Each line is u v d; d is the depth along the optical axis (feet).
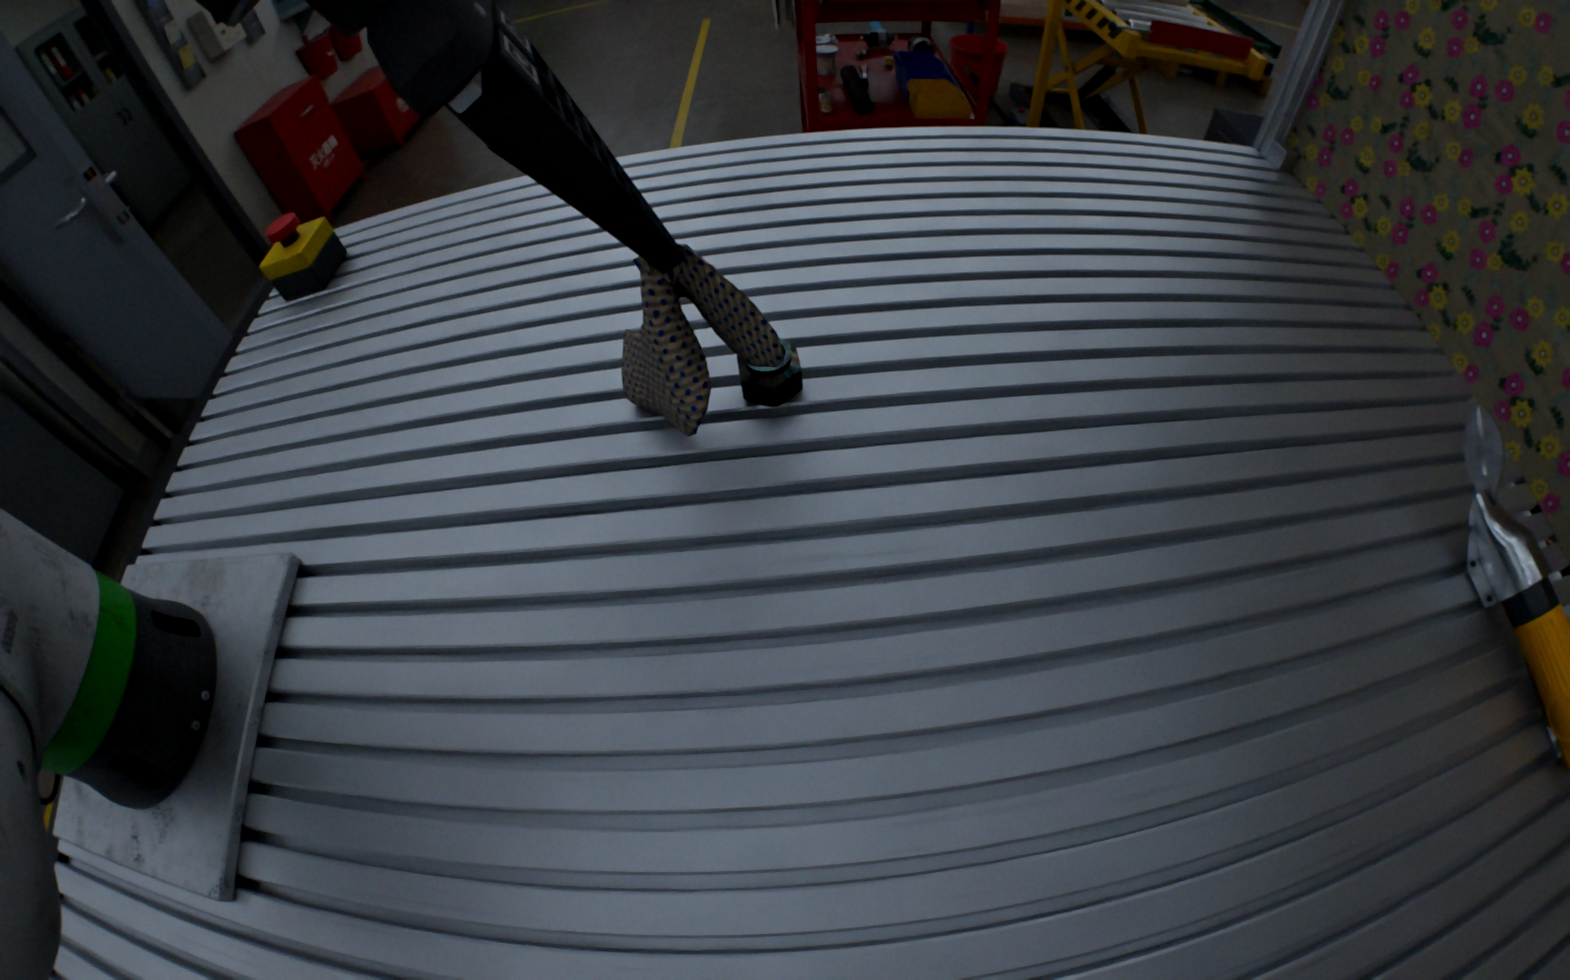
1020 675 0.983
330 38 7.663
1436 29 0.995
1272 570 1.064
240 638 1.055
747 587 1.140
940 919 0.793
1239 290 1.459
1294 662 0.959
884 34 5.591
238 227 6.924
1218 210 1.676
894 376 1.345
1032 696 0.959
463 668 1.051
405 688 1.033
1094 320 1.411
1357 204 1.558
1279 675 0.951
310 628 1.108
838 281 1.533
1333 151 1.601
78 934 0.692
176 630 0.998
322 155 7.628
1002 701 0.960
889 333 1.429
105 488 5.056
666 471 1.253
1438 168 1.172
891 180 1.794
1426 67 1.087
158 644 0.890
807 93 4.425
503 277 1.674
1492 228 1.034
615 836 0.887
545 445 1.315
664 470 1.255
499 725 0.991
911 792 0.898
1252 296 1.450
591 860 0.867
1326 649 0.938
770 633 1.070
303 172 7.261
